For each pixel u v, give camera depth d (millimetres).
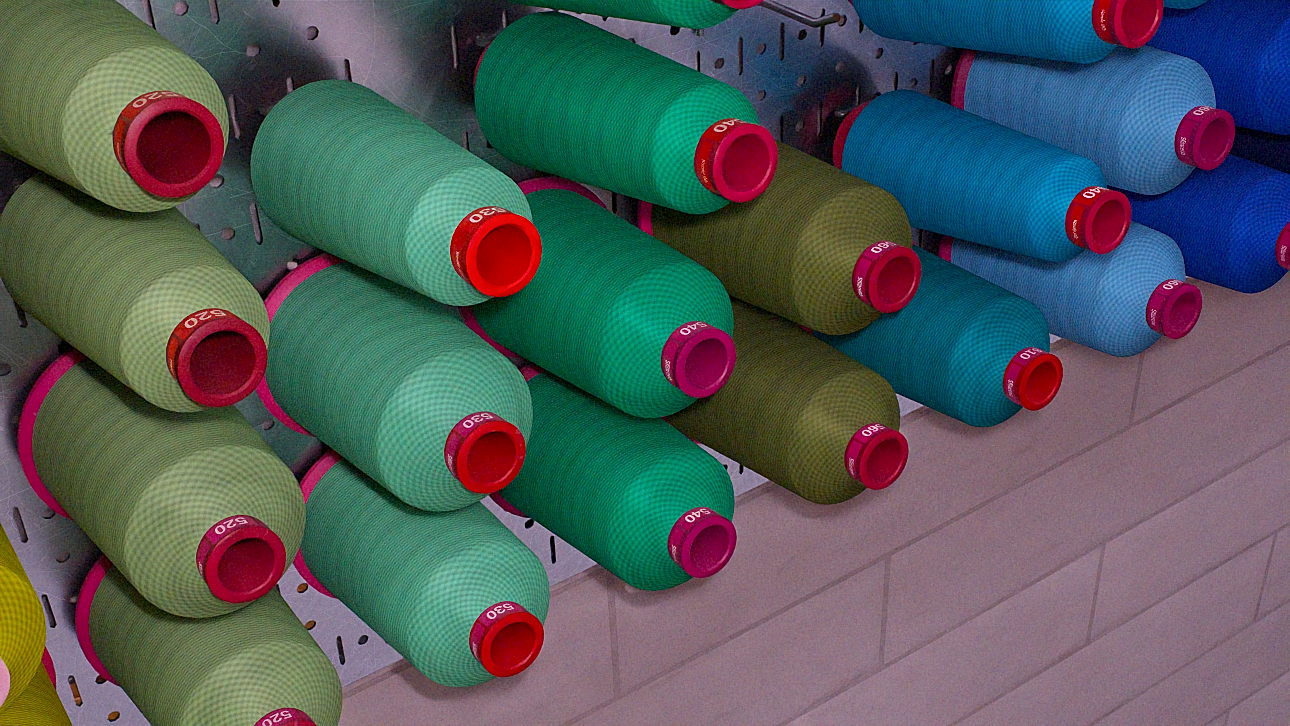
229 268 554
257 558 632
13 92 526
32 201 616
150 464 623
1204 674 1537
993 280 955
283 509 639
